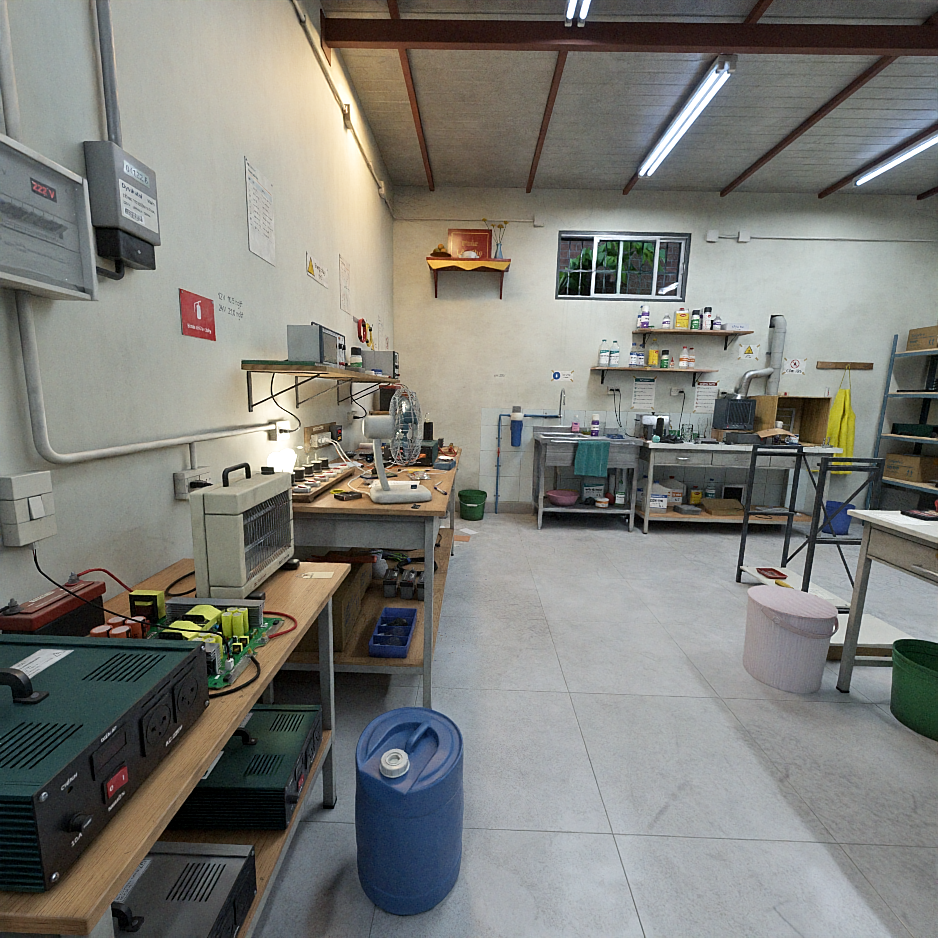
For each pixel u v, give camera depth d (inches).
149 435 44.42
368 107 118.35
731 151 134.72
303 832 48.22
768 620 74.28
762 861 46.42
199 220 51.34
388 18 90.04
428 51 98.45
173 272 47.23
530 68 102.76
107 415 39.29
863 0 83.33
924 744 63.08
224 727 24.91
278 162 70.77
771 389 167.32
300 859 45.43
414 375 173.21
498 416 174.94
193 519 37.01
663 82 106.18
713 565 129.68
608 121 121.68
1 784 16.09
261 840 37.06
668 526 168.48
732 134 126.14
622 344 169.81
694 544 148.17
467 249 159.94
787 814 51.79
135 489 42.79
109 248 37.62
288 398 77.09
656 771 57.32
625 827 49.72
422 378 173.33
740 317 167.41
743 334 164.05
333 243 98.36
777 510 167.06
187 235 49.31
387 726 45.03
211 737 24.18
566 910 41.53
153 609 35.37
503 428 175.64
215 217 54.41
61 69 34.11
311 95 83.47
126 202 37.63
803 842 48.58
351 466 92.52
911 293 164.87
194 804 37.17
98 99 37.45
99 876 17.19
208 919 27.85
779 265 164.29
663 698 71.37
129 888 29.45
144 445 42.21
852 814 52.01
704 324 161.24
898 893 43.71
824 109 112.63
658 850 47.27
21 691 20.49
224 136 55.82
